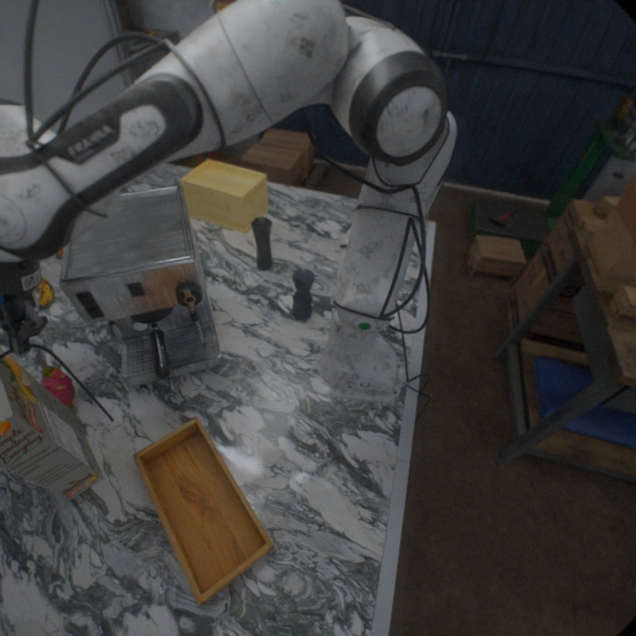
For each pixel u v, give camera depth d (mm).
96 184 327
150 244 680
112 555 650
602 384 1115
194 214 1320
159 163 343
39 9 967
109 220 726
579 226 1666
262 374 911
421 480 1603
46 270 1132
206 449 773
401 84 319
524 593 1337
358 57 353
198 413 837
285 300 1078
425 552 1421
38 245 342
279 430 817
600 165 2758
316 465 768
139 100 304
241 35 315
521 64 2470
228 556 647
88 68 406
